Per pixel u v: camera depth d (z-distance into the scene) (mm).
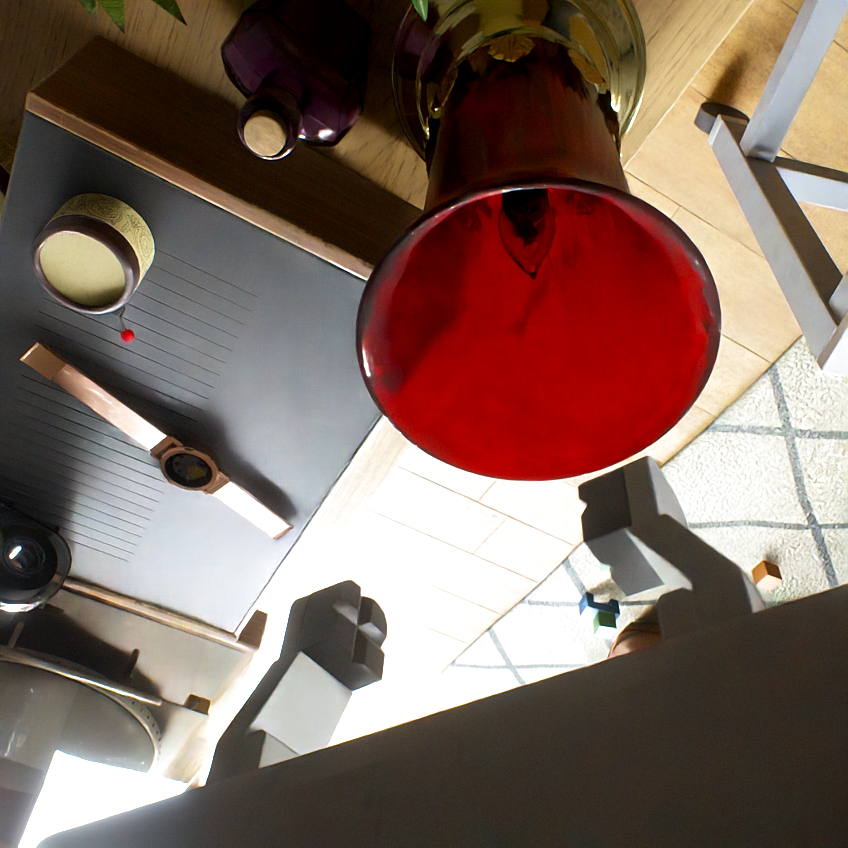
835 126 1170
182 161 479
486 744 120
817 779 92
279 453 616
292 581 897
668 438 1556
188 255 511
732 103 1155
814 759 94
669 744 105
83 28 538
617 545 149
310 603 183
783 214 884
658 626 1851
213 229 499
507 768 116
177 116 509
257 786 141
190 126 509
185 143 493
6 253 516
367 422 593
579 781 108
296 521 663
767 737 98
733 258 1309
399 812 121
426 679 2111
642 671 114
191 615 751
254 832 134
